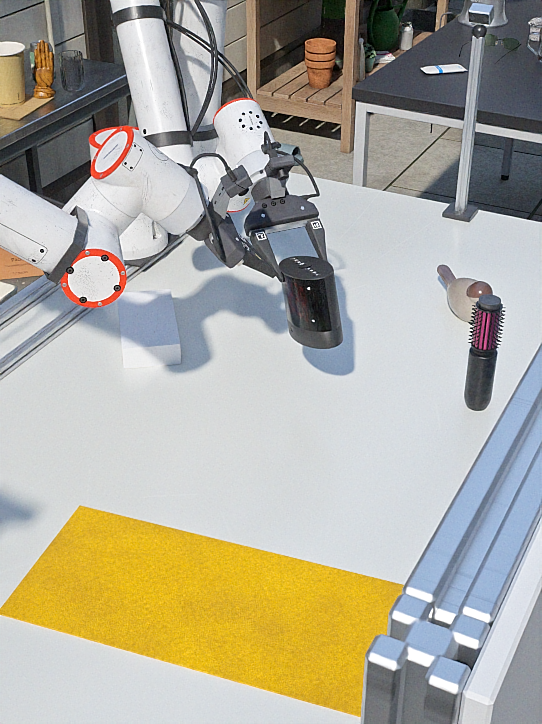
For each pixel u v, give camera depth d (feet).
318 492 4.838
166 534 4.588
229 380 5.604
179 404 5.420
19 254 4.174
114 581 4.351
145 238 6.552
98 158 4.515
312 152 15.544
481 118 9.114
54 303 6.288
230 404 5.420
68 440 5.166
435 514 4.712
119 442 5.153
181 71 6.136
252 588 4.318
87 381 5.596
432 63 10.156
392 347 5.877
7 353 5.826
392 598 4.271
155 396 5.480
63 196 12.564
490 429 5.241
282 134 16.149
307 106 15.428
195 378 5.620
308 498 4.803
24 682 3.929
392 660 0.677
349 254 6.816
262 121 5.444
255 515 4.707
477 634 0.695
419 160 15.294
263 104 15.750
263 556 4.474
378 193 7.614
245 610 4.217
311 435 5.200
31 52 9.818
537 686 0.903
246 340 5.939
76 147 12.514
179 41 6.024
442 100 9.278
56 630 4.138
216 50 5.598
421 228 7.135
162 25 5.550
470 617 0.708
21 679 3.940
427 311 6.208
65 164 12.405
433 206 7.428
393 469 4.978
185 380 5.604
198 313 6.189
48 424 5.276
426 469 4.978
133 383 5.580
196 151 6.426
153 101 5.512
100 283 4.252
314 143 15.841
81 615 4.194
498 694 0.664
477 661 0.679
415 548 4.529
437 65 10.104
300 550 4.519
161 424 5.276
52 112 9.401
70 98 9.691
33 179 11.672
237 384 5.572
